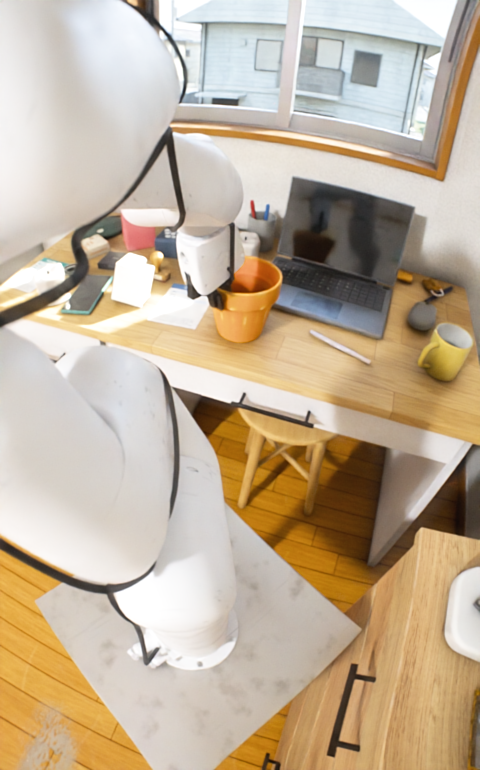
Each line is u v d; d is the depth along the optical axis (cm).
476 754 28.2
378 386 75.2
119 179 12.4
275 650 48.7
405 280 102.2
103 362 25.7
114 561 20.3
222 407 161.7
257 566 57.5
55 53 8.4
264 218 101.0
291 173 101.1
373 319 87.6
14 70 7.8
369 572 118.1
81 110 9.5
